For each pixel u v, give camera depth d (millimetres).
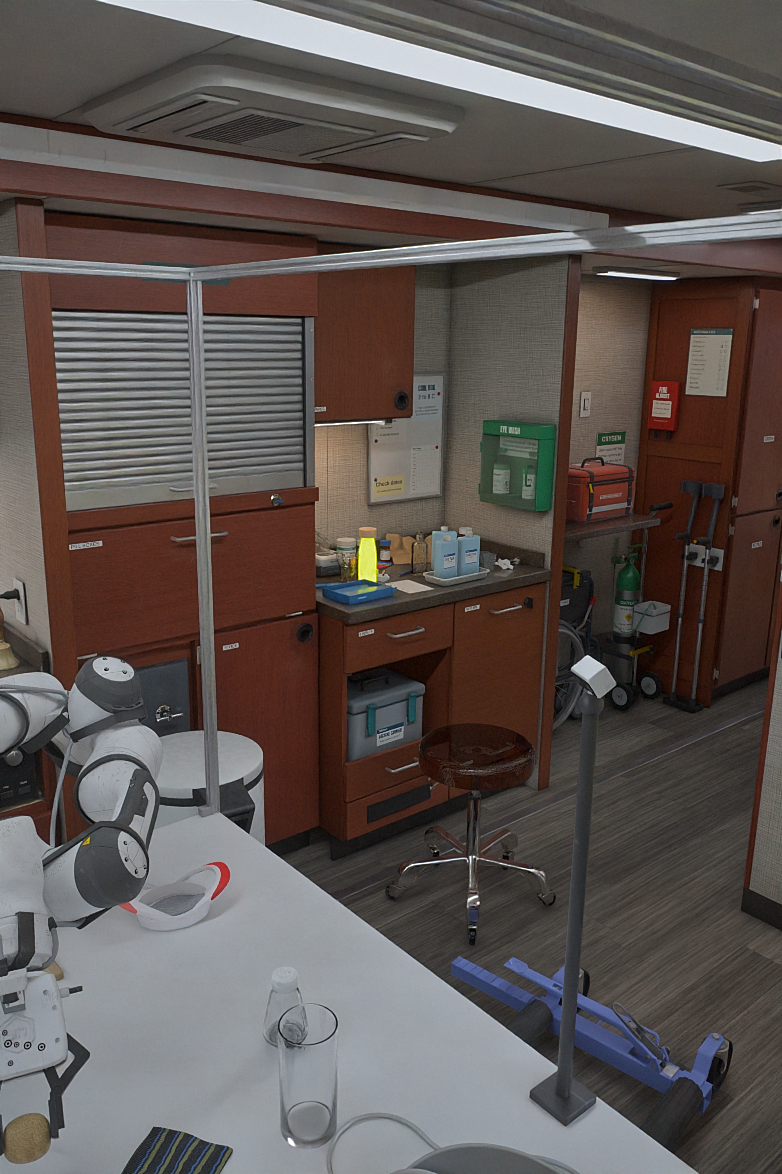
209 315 2627
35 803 2455
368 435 3582
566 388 3363
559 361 3346
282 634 2975
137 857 1198
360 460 3593
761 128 418
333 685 3059
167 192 2188
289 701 3048
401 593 3160
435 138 2135
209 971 1409
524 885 3098
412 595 3138
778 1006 2549
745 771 3948
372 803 3188
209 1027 1295
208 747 1834
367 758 3134
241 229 2642
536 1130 1133
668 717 4506
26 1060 1036
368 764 3139
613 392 4484
